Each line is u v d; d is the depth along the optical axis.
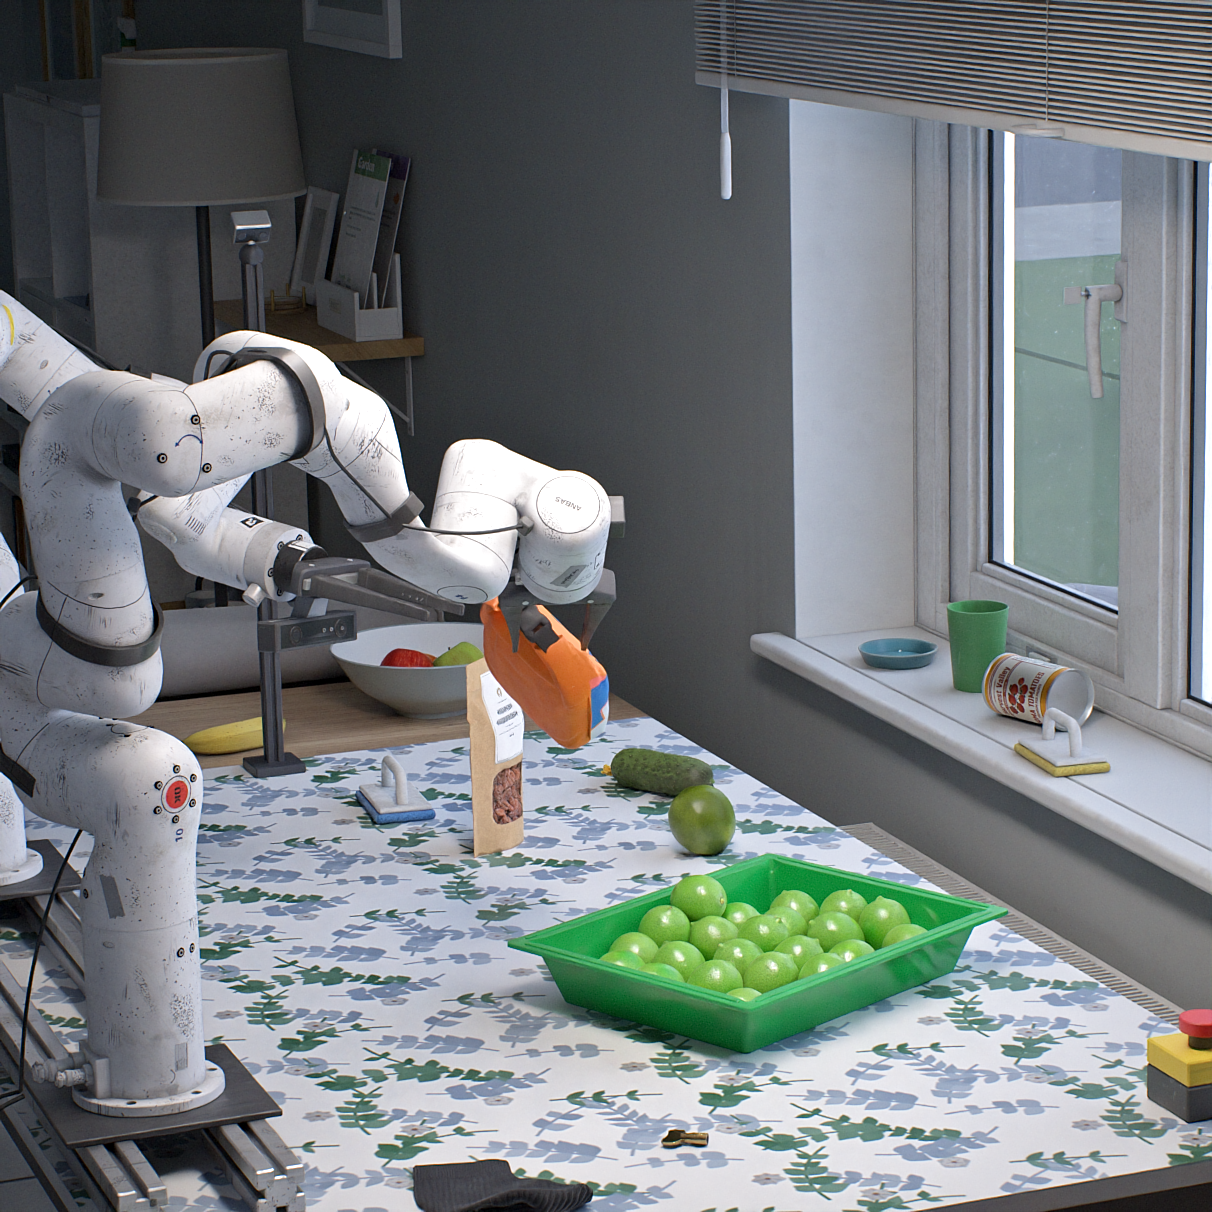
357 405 2.886
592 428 5.155
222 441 2.737
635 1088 3.042
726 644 4.736
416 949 3.436
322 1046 3.166
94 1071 2.883
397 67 5.889
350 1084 3.068
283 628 3.426
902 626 4.558
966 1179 2.821
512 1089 3.047
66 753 2.864
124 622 2.792
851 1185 2.814
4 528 7.679
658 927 3.313
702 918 3.338
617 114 4.932
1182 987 3.630
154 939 2.857
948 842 4.132
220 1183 2.849
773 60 4.121
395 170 5.911
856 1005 3.222
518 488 2.995
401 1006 3.269
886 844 4.171
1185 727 3.921
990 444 4.402
